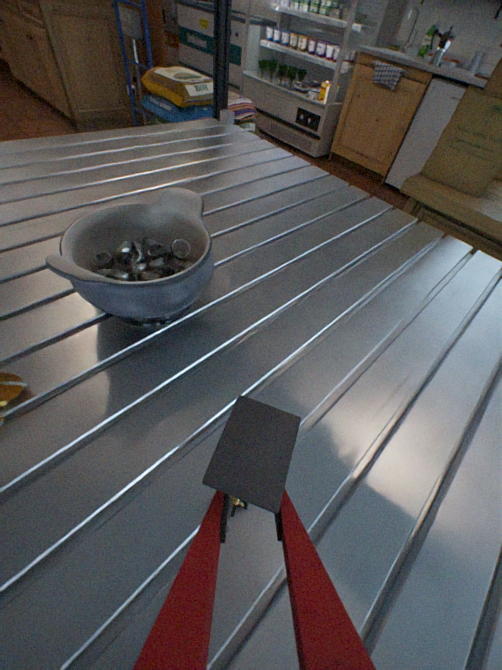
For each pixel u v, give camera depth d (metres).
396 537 0.216
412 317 0.397
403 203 2.676
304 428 0.273
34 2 2.101
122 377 0.267
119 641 0.164
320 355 0.316
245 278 0.381
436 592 0.198
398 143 2.569
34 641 0.159
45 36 2.189
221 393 0.270
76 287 0.249
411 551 0.218
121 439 0.232
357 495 0.231
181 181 0.532
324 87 2.744
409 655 0.177
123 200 0.460
